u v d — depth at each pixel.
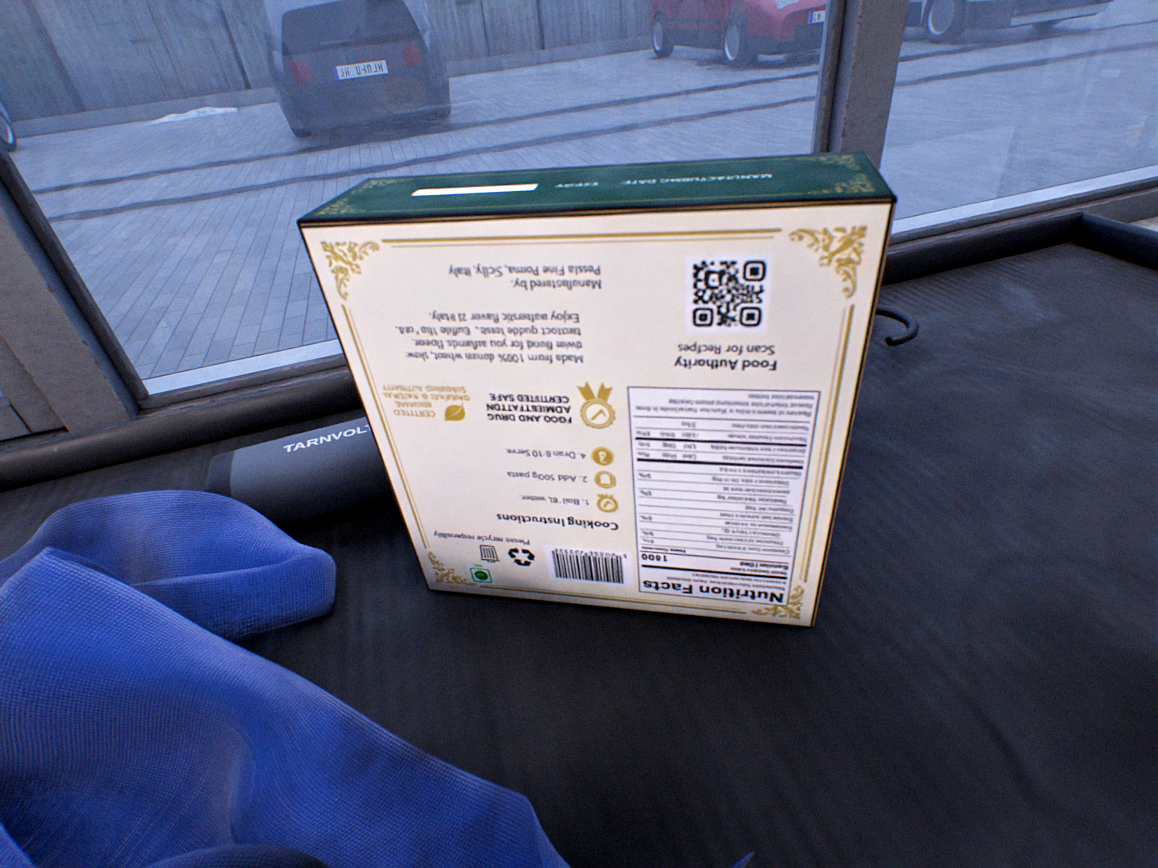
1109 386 0.282
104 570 0.170
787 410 0.149
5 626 0.152
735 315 0.138
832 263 0.127
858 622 0.196
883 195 0.119
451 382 0.164
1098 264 0.384
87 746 0.160
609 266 0.137
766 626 0.198
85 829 0.162
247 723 0.157
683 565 0.188
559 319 0.147
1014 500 0.231
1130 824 0.145
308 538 0.251
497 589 0.212
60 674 0.152
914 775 0.158
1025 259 0.400
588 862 0.149
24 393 0.630
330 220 0.143
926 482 0.243
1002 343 0.320
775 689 0.180
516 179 0.155
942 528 0.224
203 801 0.163
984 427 0.267
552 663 0.194
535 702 0.184
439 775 0.162
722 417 0.154
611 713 0.179
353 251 0.146
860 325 0.134
